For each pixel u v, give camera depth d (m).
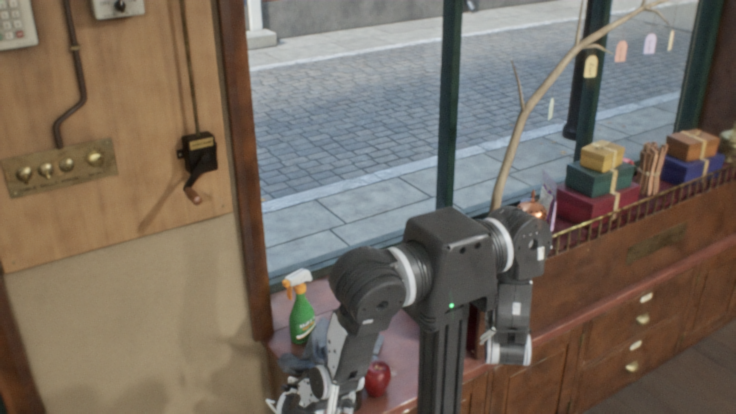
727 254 2.459
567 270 1.898
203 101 1.538
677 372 2.557
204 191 1.627
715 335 2.761
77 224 1.480
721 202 2.285
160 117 1.495
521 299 1.174
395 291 1.011
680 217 2.157
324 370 1.130
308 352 1.820
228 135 1.627
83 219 1.484
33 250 1.446
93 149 1.434
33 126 1.350
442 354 1.158
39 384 1.593
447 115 2.269
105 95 1.409
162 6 1.404
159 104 1.482
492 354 1.210
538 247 1.150
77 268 1.538
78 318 1.587
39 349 1.560
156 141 1.511
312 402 1.167
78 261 1.533
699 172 2.209
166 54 1.448
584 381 2.193
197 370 1.843
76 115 1.391
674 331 2.443
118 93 1.423
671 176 2.224
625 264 2.068
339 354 1.077
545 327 1.946
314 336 1.858
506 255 1.112
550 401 2.124
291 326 1.864
